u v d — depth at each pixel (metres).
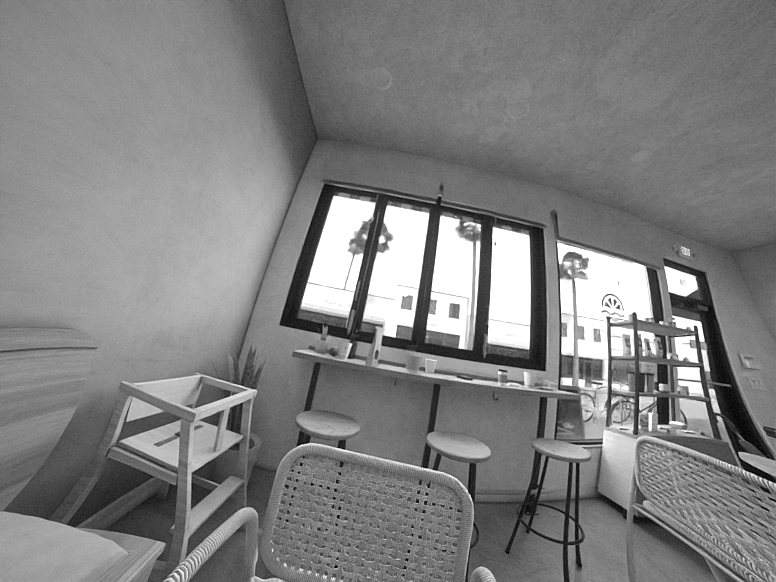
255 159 1.357
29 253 0.429
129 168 0.629
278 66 1.286
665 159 1.502
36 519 0.346
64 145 0.450
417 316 1.846
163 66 0.624
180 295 0.993
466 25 1.117
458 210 2.158
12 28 0.388
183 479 0.559
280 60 1.283
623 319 1.816
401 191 2.007
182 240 0.952
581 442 1.566
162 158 0.750
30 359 0.388
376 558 0.402
